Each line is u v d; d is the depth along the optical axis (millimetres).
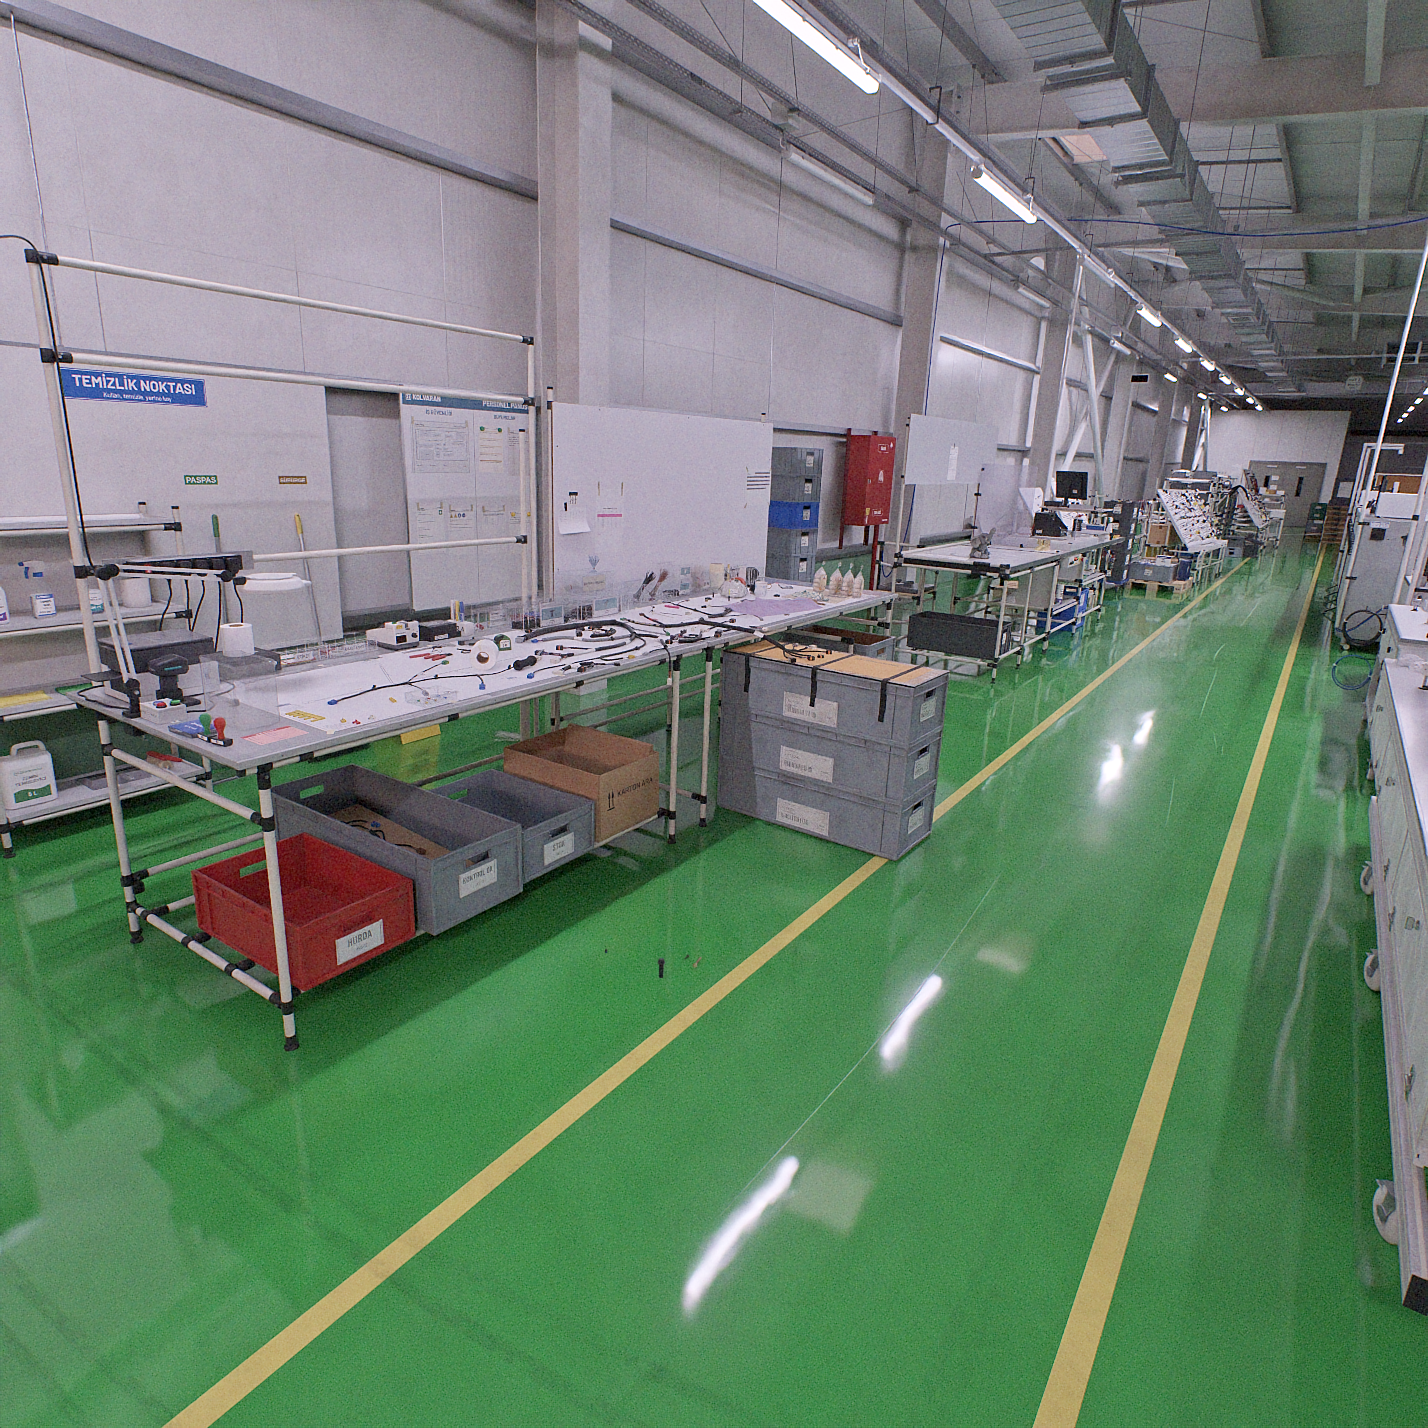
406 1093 2478
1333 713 6892
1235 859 4203
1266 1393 1762
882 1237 2081
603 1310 1877
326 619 5112
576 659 3613
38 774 3856
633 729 5792
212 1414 1647
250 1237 2014
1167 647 9219
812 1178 2243
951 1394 1736
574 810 3507
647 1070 2610
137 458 4162
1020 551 8520
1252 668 8381
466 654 3621
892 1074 2635
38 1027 2688
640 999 2946
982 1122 2457
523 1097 2481
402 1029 2747
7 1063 2532
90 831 4009
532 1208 2121
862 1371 1773
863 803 4058
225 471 4500
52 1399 1662
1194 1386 1770
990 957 3282
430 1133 2338
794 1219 2120
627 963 3149
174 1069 2535
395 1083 2515
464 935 3286
